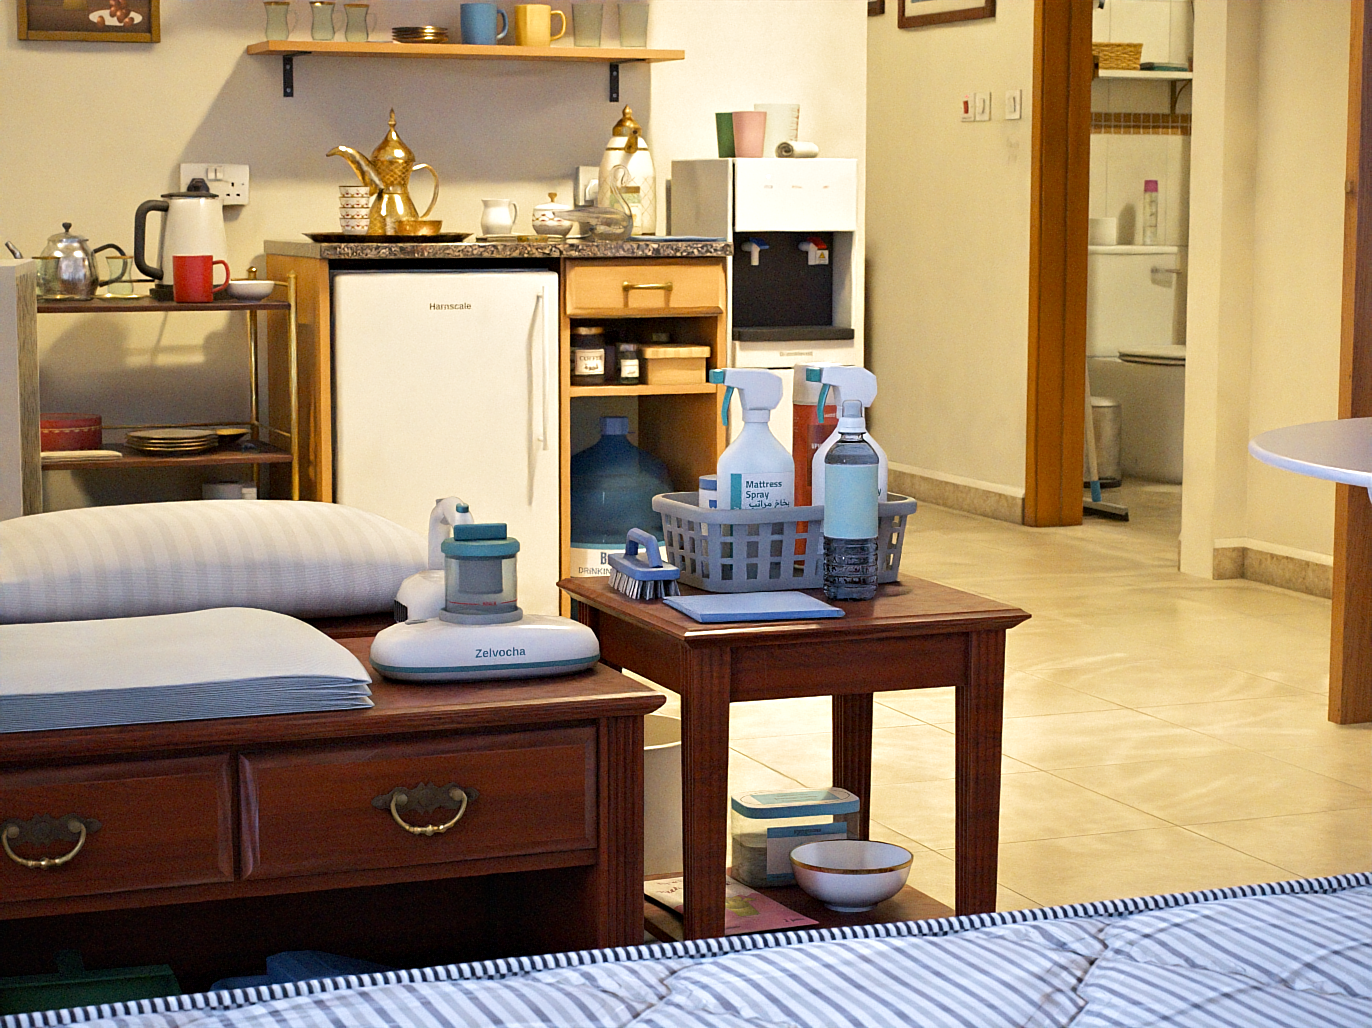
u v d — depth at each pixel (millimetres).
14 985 2807
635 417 6173
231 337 5802
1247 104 6687
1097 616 6206
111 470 5739
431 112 5910
